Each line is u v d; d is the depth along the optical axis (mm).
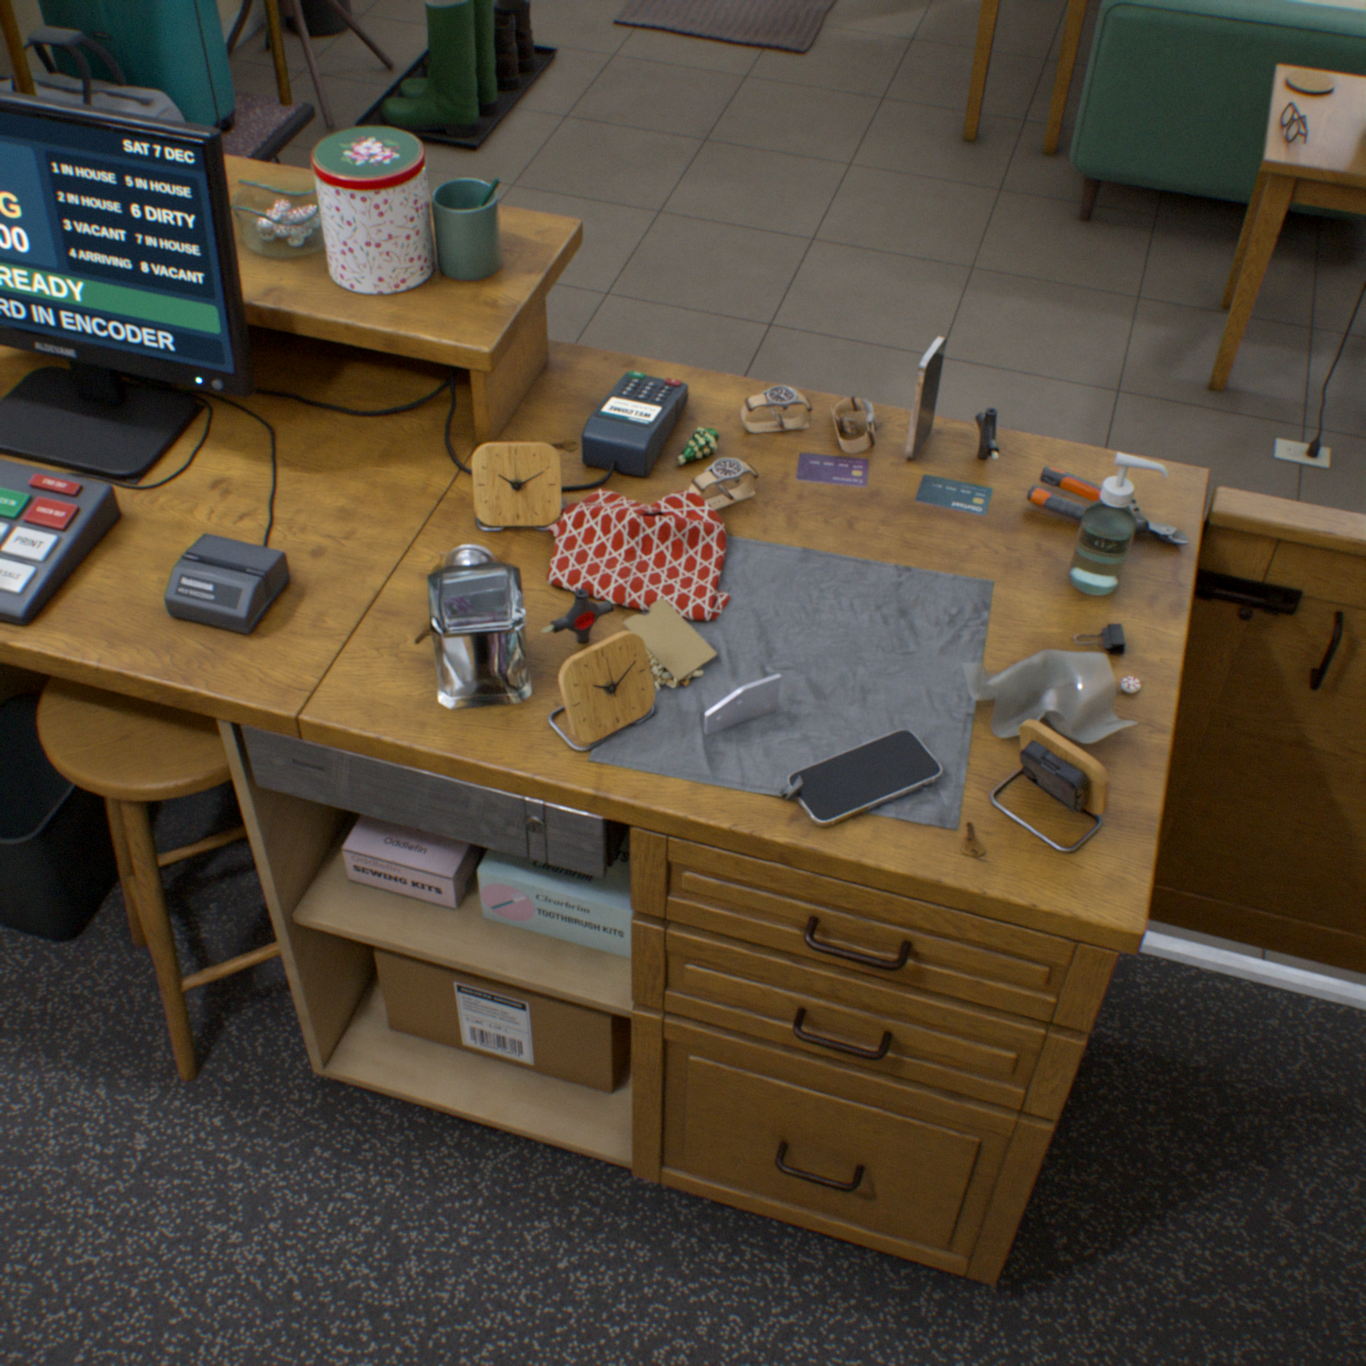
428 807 1731
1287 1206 2295
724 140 4450
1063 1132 2369
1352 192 3275
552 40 4866
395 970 2211
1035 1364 2133
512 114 4534
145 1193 2279
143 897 2153
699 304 3880
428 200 1942
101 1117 2359
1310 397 3658
